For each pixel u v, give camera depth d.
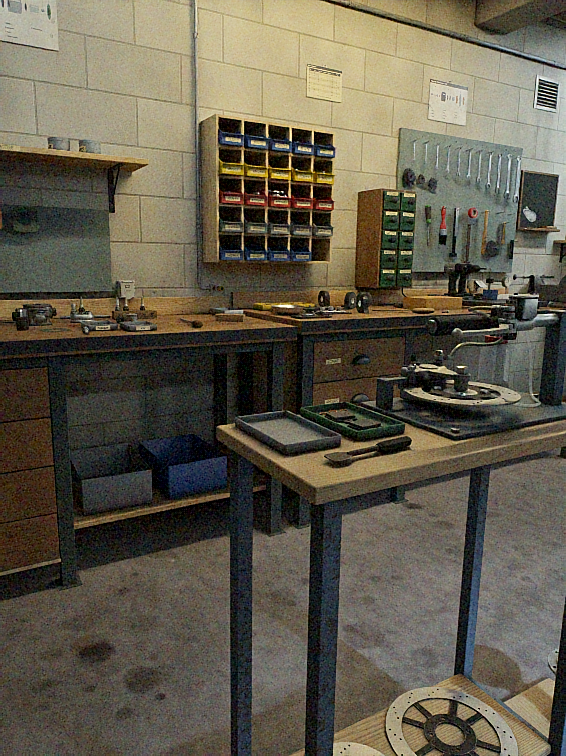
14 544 1.885
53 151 2.091
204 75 2.536
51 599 1.923
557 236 3.942
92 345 1.857
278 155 2.624
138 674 1.582
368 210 2.988
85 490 2.078
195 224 2.634
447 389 1.038
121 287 2.463
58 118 2.276
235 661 1.010
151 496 2.204
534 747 1.145
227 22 2.547
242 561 0.972
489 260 3.604
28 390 1.824
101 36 2.302
